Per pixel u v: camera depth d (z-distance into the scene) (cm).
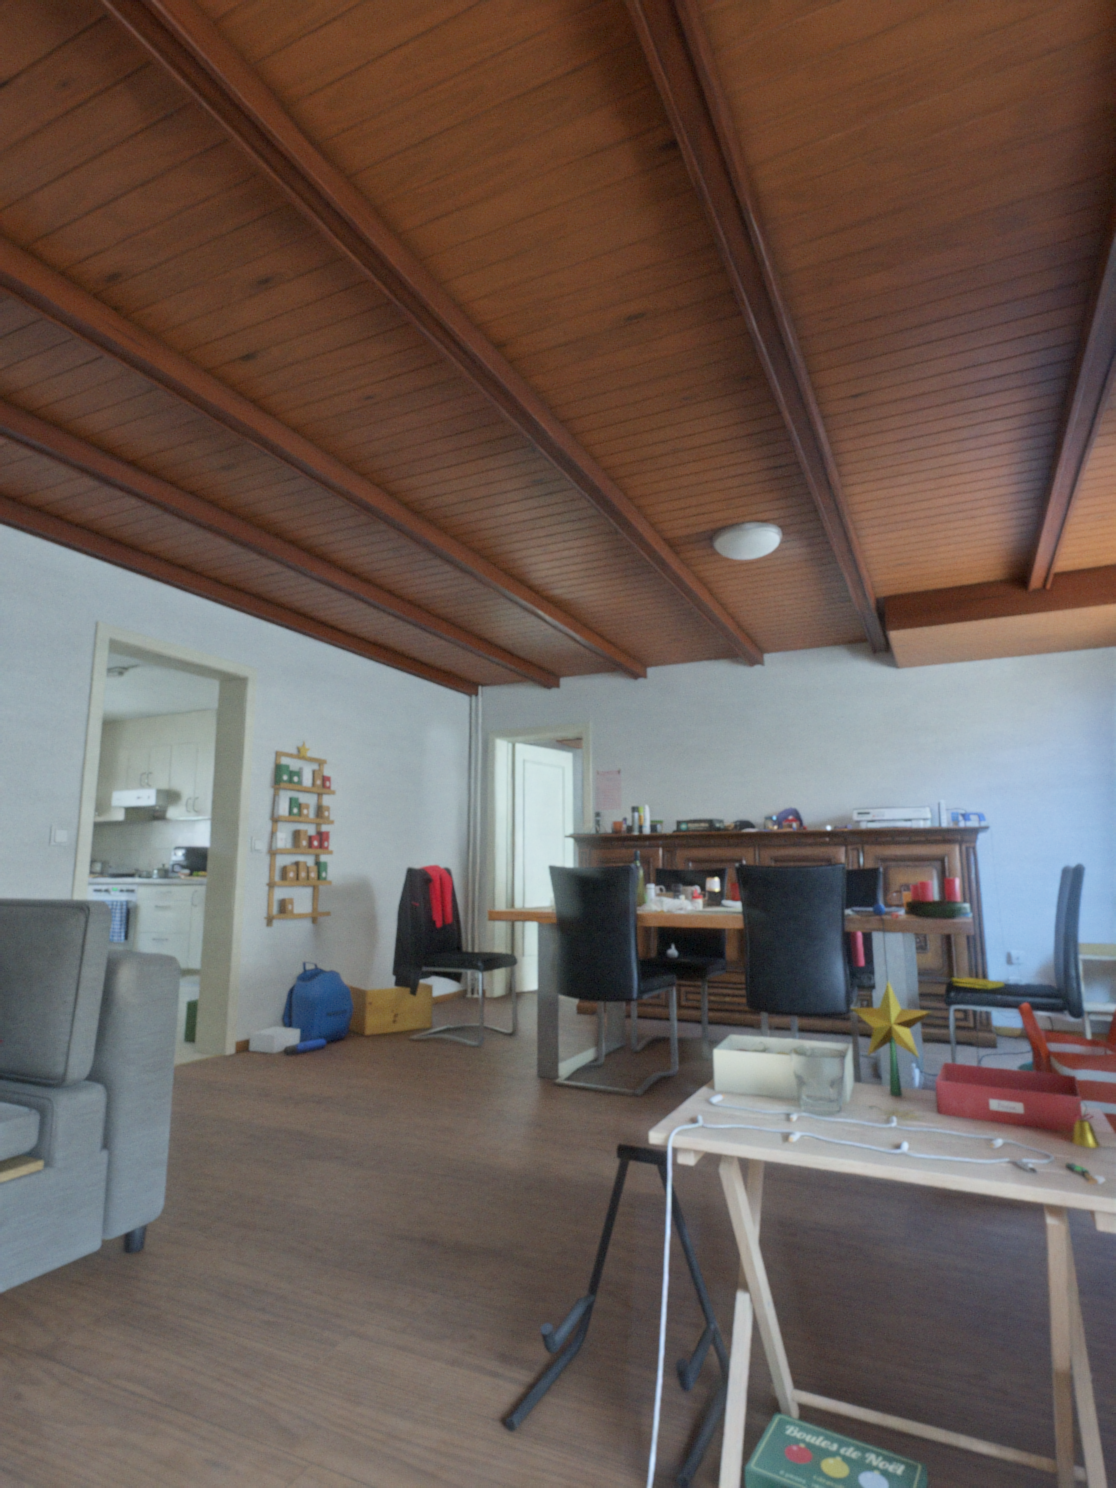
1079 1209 234.4
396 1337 168.8
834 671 562.8
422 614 486.9
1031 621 443.6
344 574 425.3
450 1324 173.6
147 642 409.5
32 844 353.2
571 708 647.5
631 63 160.9
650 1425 142.0
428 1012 510.4
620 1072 395.2
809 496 342.7
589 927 372.1
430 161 182.7
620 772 621.2
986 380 263.2
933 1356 162.6
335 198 182.4
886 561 413.5
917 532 378.8
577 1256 204.4
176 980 218.4
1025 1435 140.0
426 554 404.1
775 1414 133.8
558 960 380.4
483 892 658.6
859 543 391.1
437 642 556.0
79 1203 191.1
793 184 188.8
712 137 168.4
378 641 553.7
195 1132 303.6
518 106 169.8
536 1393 147.8
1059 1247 101.6
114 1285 190.7
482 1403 147.8
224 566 420.7
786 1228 220.8
